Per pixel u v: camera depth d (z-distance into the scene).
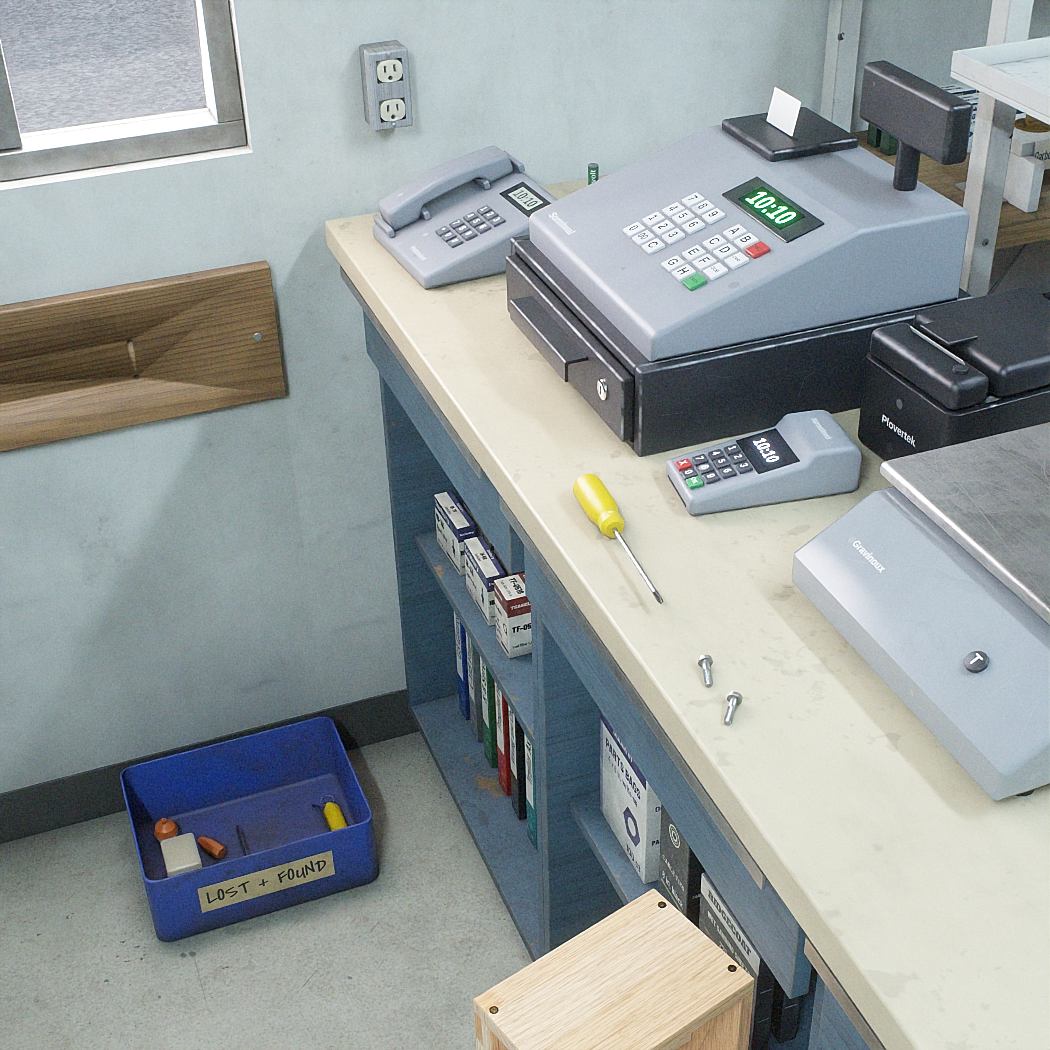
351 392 2.212
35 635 2.231
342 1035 2.081
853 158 1.636
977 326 1.430
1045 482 1.255
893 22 2.221
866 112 1.573
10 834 2.397
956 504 1.231
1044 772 1.076
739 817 1.110
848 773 1.124
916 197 1.539
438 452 1.854
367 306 1.920
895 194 1.547
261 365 2.111
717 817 1.163
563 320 1.588
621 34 2.076
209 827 2.414
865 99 1.570
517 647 2.052
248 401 2.132
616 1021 1.245
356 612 2.423
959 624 1.159
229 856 2.361
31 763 2.346
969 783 1.112
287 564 2.328
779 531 1.391
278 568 2.325
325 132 1.997
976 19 2.270
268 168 1.994
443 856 2.355
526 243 1.716
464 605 2.161
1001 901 1.017
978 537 1.191
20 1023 2.111
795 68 2.202
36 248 1.938
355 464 2.279
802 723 1.171
